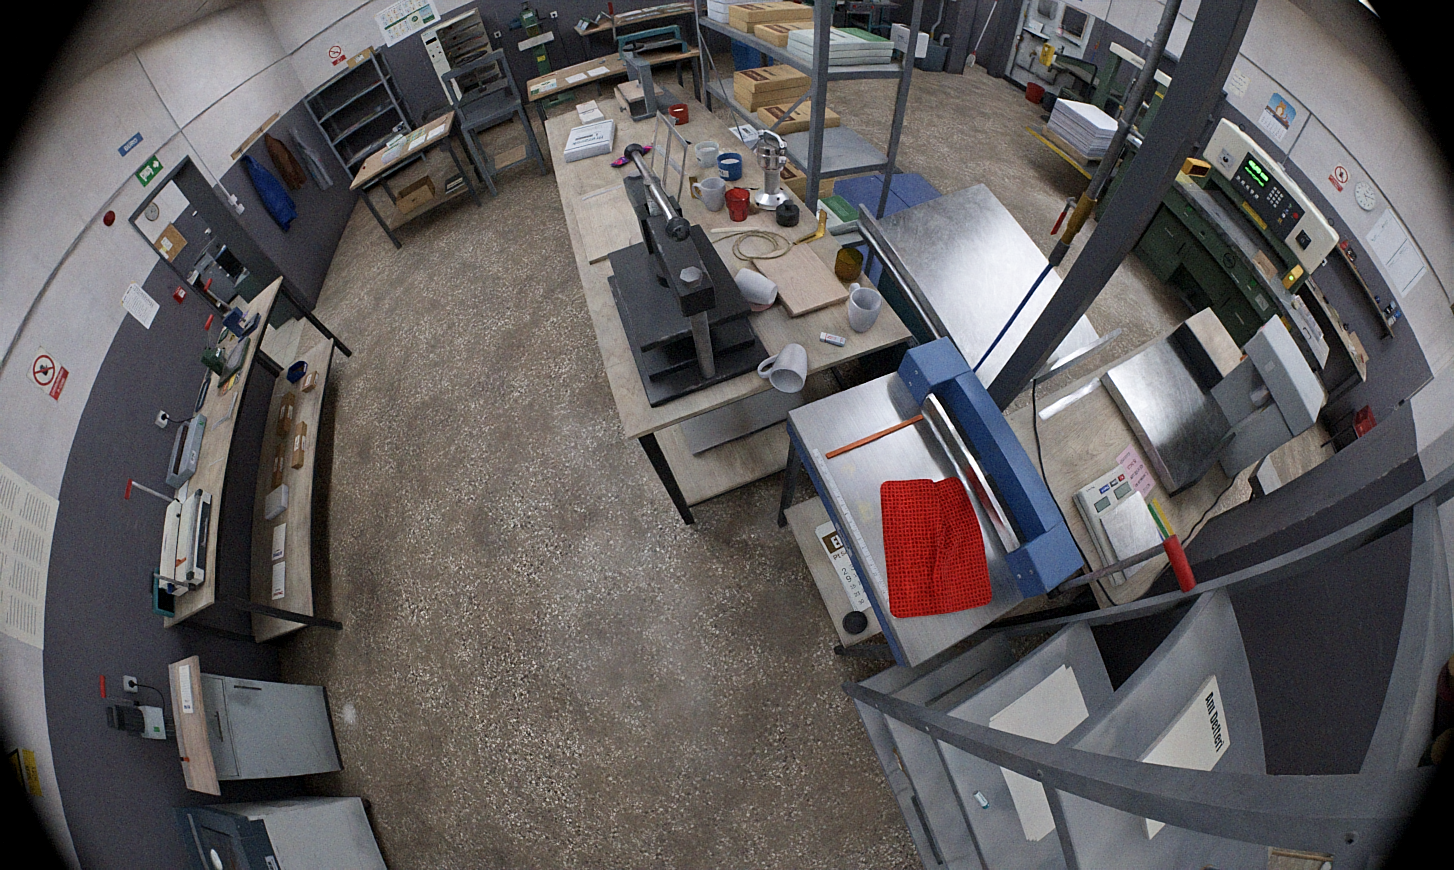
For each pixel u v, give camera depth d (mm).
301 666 1609
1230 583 345
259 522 1748
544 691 1603
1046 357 819
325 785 1314
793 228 1333
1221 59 150
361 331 2635
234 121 1454
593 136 1659
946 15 3472
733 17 1311
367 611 1757
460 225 3042
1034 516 791
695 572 1791
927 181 2861
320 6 1672
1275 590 553
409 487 2041
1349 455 365
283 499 1761
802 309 1150
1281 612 522
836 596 1459
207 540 1022
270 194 2078
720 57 4378
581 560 1838
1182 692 328
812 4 3730
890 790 1352
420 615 1750
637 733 1524
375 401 2319
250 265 2139
